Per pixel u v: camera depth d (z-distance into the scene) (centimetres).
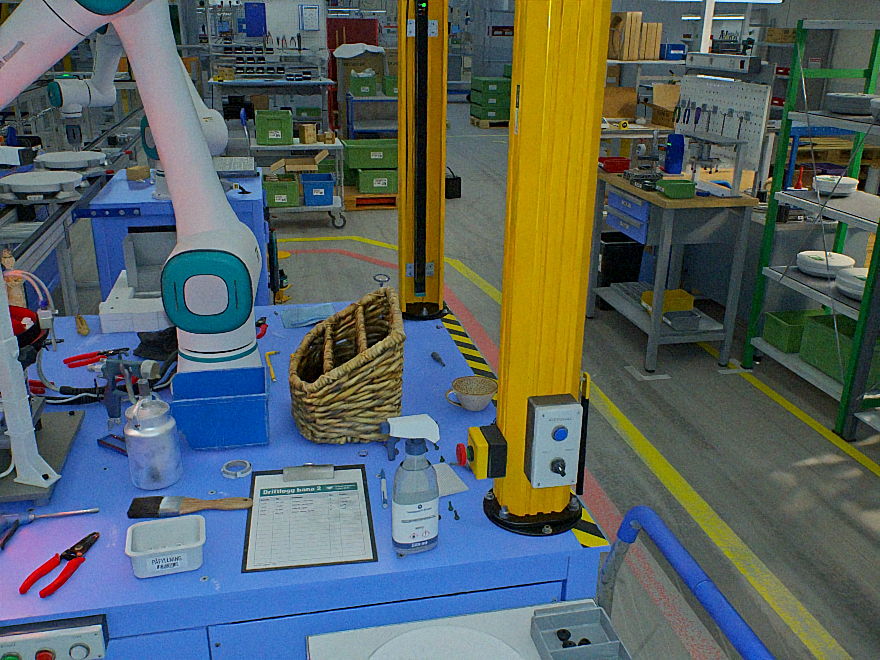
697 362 432.1
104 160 424.9
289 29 1088.1
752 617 245.2
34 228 333.1
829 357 370.8
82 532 143.1
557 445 136.0
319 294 530.3
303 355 190.0
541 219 127.6
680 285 490.4
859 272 366.2
